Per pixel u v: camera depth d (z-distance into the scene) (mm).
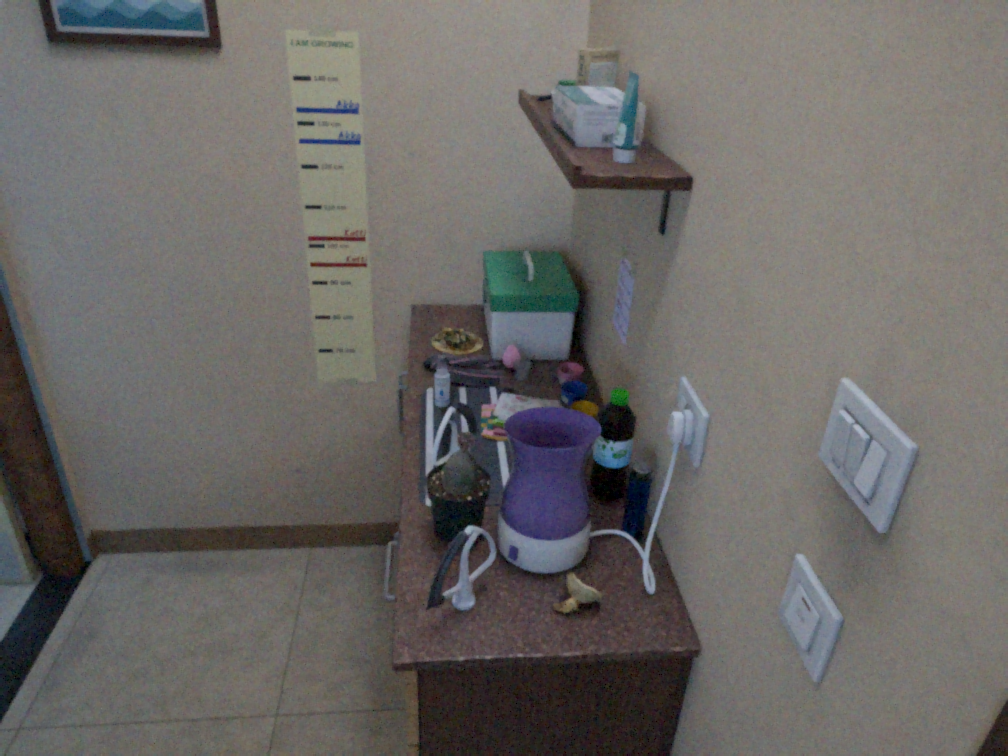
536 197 1864
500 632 997
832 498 665
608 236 1503
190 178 1765
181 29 1603
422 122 1751
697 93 994
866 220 610
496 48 1687
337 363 2038
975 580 490
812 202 696
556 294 1613
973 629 492
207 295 1911
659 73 1159
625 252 1366
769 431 789
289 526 2290
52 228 1792
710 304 954
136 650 1966
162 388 2029
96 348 1954
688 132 1030
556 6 1656
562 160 1066
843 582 648
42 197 1755
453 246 1907
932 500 532
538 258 1809
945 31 515
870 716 609
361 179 1801
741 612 864
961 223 500
